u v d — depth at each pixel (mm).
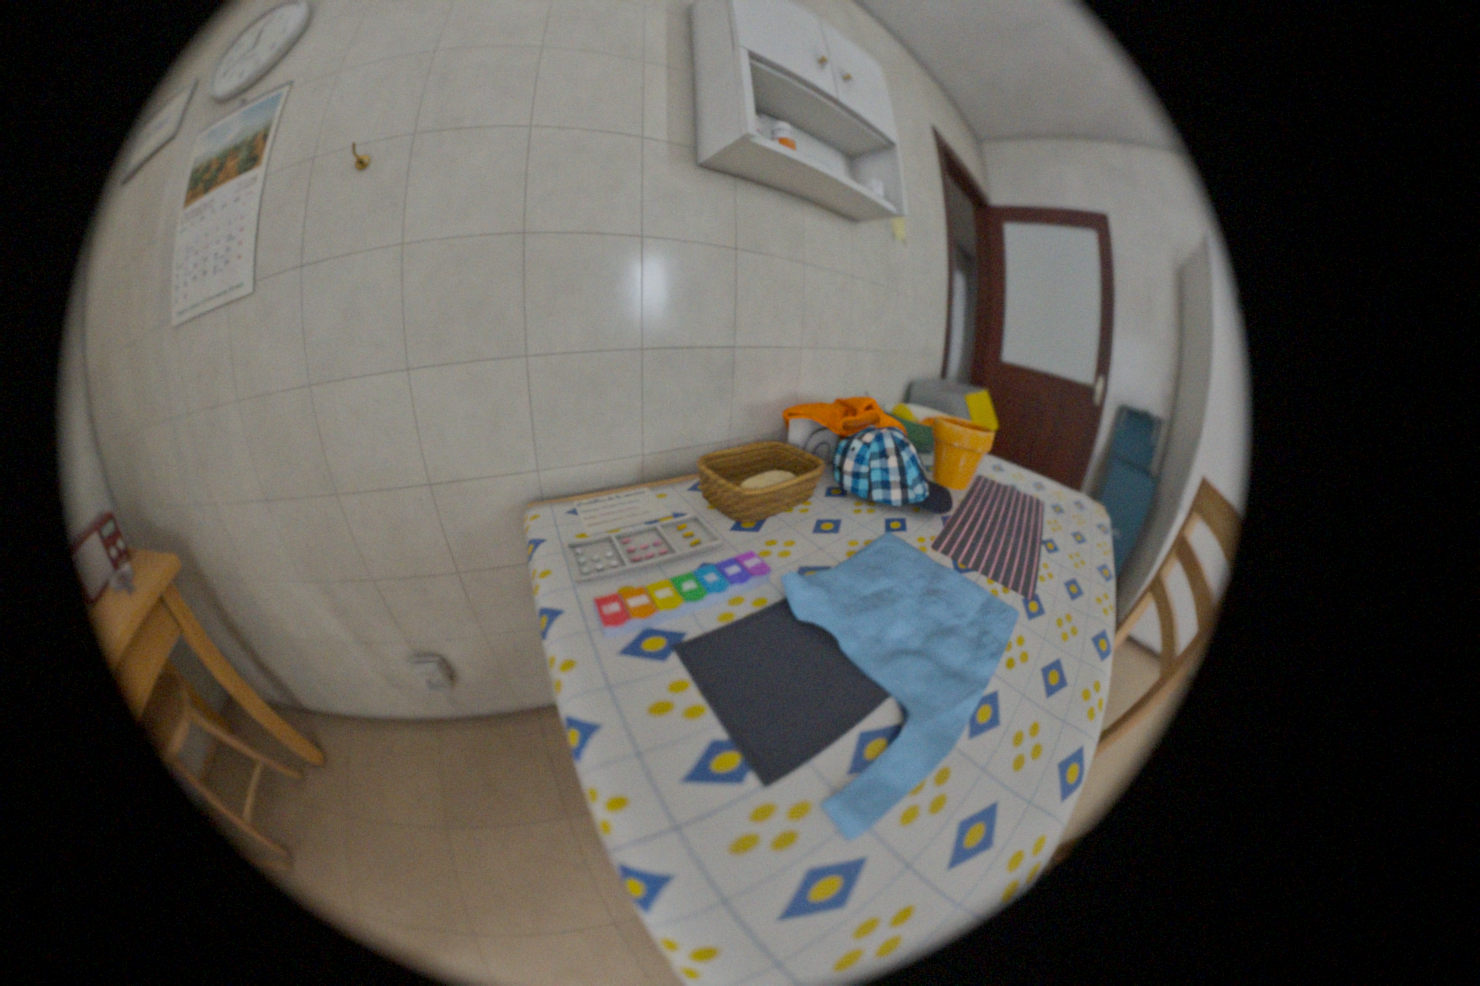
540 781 516
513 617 635
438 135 345
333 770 289
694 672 260
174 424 194
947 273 1007
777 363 723
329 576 439
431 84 298
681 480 656
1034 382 1142
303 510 397
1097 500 677
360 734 457
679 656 279
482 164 394
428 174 364
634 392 609
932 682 184
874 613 290
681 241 562
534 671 702
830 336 774
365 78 231
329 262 334
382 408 438
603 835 116
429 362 455
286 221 267
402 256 390
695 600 327
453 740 572
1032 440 1181
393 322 413
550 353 531
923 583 321
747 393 711
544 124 407
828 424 622
